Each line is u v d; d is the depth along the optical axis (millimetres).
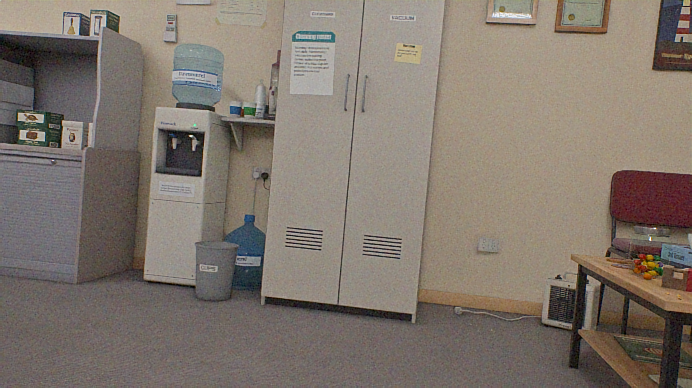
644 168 2976
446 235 3133
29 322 2177
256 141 3273
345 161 2657
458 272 3130
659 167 2966
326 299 2691
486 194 3095
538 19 3030
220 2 3275
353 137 2648
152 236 2993
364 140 2641
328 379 1831
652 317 2983
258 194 3281
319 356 2052
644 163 2976
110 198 3082
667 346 1368
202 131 2941
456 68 3098
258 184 3279
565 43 3014
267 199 3274
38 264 2897
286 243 2711
